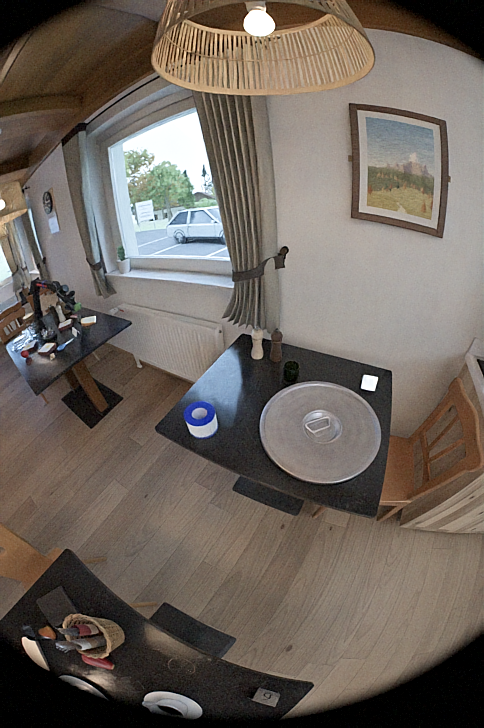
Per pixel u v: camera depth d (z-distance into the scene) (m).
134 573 0.779
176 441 0.758
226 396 0.922
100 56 0.418
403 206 0.653
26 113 0.547
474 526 0.527
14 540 0.363
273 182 0.812
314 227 0.909
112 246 1.774
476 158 0.348
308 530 0.999
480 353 0.729
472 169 0.391
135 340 1.956
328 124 0.603
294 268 1.067
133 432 1.627
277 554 0.902
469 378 0.727
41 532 0.840
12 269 2.770
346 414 0.774
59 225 1.824
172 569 0.832
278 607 0.633
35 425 1.607
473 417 0.522
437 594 0.390
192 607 0.643
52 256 2.255
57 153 1.274
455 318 0.762
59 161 1.323
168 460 1.438
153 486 1.272
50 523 0.919
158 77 0.608
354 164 0.651
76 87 0.652
